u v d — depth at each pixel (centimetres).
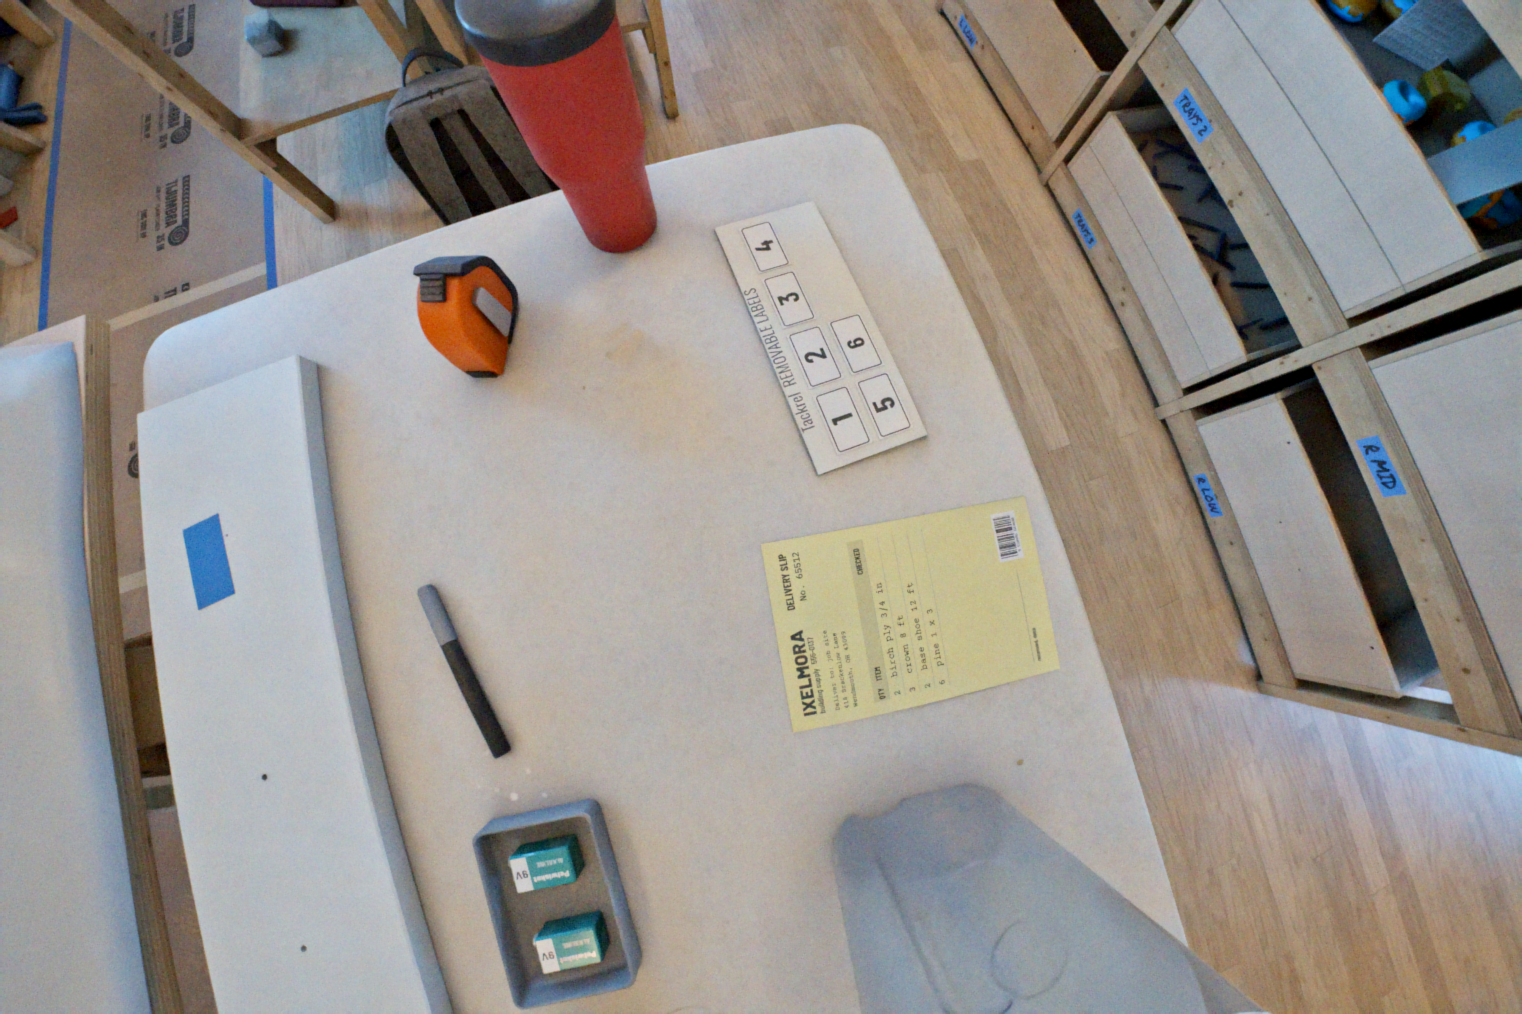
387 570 31.0
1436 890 97.1
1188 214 103.3
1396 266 61.7
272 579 28.8
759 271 34.9
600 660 30.6
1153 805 100.0
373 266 34.8
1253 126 73.6
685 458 32.9
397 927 25.5
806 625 31.3
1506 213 59.0
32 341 31.2
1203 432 104.1
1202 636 107.0
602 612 31.1
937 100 131.2
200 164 122.0
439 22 85.6
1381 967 93.8
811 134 37.9
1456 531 63.0
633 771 29.5
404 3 99.5
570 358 33.9
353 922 25.5
